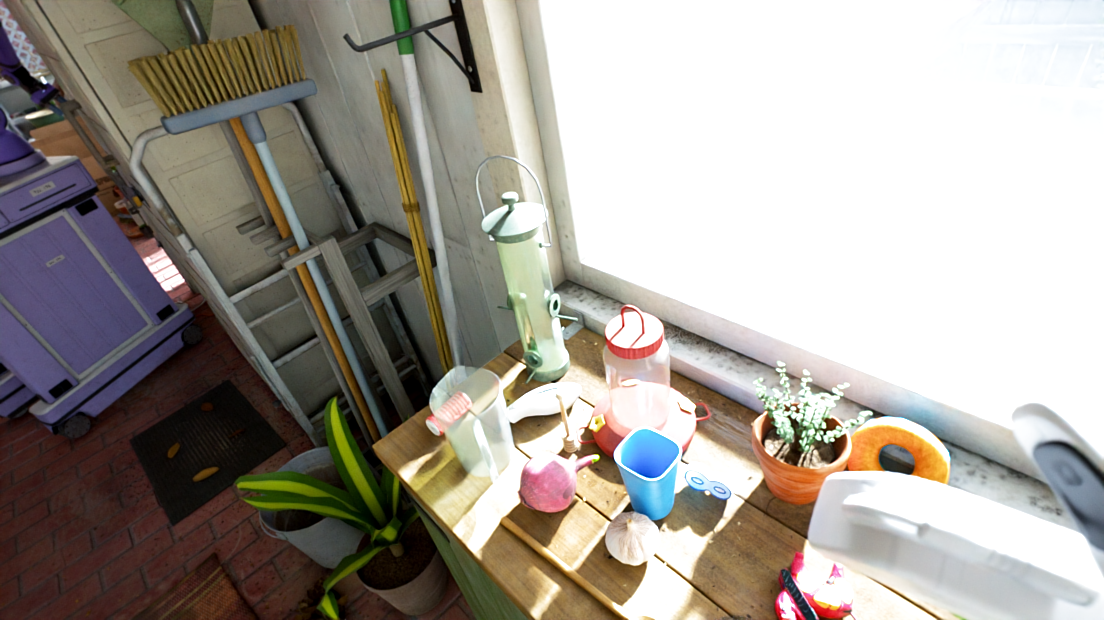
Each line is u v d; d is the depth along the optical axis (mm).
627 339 650
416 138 1005
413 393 2121
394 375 1413
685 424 728
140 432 2243
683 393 804
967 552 164
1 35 2170
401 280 1325
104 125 1256
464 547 684
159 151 1329
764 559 596
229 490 1902
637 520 613
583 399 832
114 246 2308
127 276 2366
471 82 834
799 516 626
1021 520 177
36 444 2309
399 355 1955
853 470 625
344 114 1329
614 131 2512
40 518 1963
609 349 667
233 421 2178
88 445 2239
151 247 3831
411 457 804
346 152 1451
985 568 175
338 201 1584
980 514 180
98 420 2363
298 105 1529
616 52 1716
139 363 2445
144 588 1653
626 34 705
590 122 2388
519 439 793
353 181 1528
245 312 1605
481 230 1130
